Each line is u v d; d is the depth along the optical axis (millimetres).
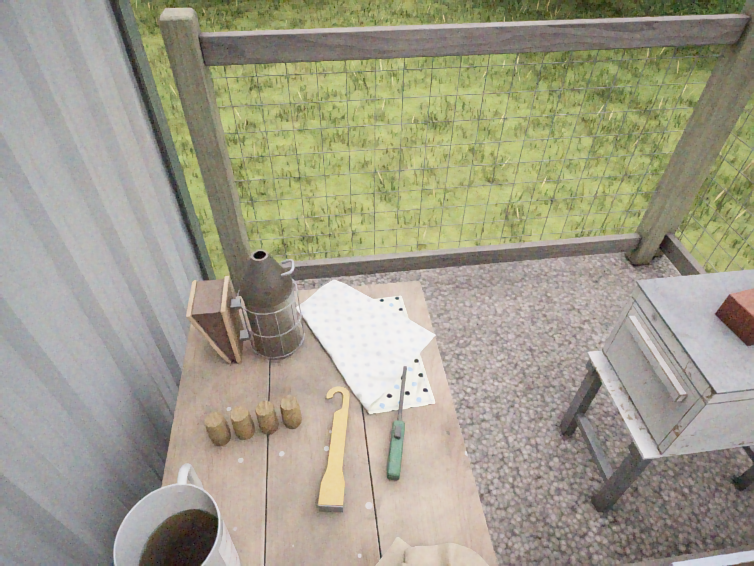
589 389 1616
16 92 805
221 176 1818
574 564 1521
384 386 1028
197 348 1097
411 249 2560
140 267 1271
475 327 2192
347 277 2409
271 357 1055
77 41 987
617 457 1768
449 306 2280
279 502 861
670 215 2269
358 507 857
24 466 745
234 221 1965
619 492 1524
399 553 805
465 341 2135
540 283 2393
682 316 1258
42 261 840
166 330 1435
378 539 843
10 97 791
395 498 869
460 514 850
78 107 1016
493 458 1761
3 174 751
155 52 4374
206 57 1553
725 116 1933
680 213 2338
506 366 2044
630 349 1411
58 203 902
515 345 2123
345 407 988
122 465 1042
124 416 1105
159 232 1450
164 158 1560
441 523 840
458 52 1648
